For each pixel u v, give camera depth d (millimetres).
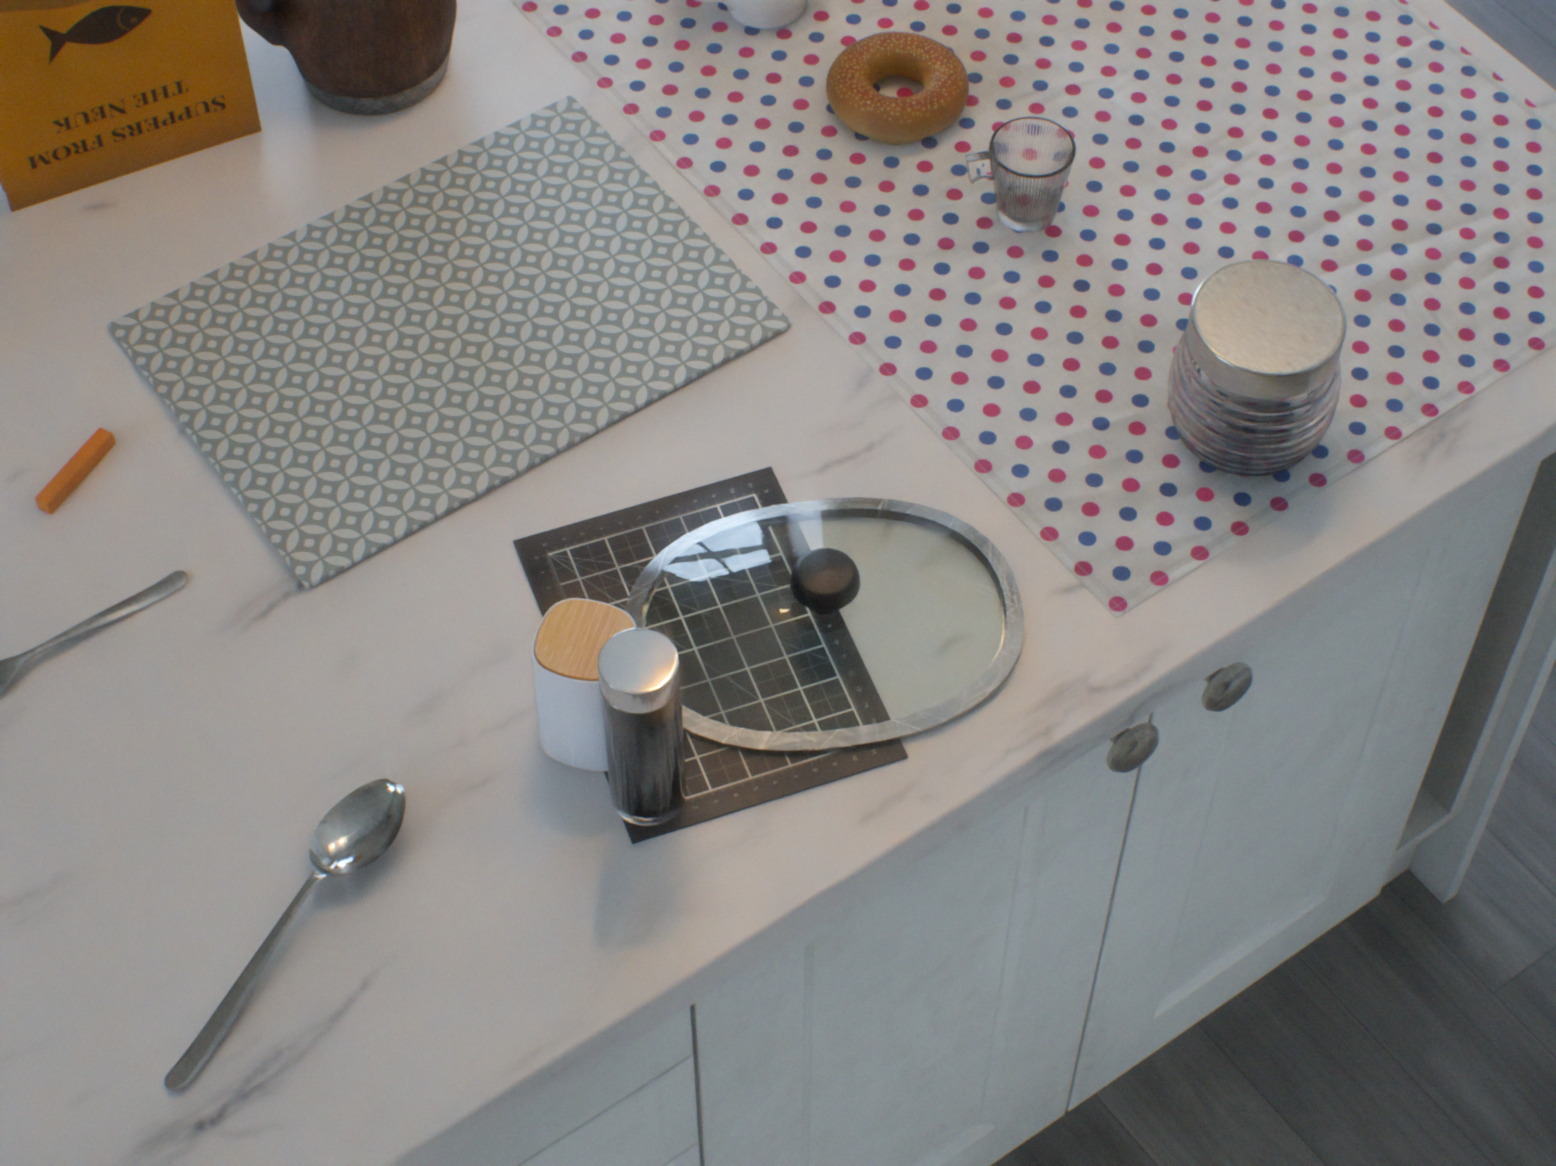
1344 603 1910
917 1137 2158
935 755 1656
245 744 1656
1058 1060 2213
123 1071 1526
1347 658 1993
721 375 1830
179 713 1668
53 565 1733
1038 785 1771
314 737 1659
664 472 1781
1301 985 2576
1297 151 1958
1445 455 1796
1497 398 1825
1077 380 1829
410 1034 1543
